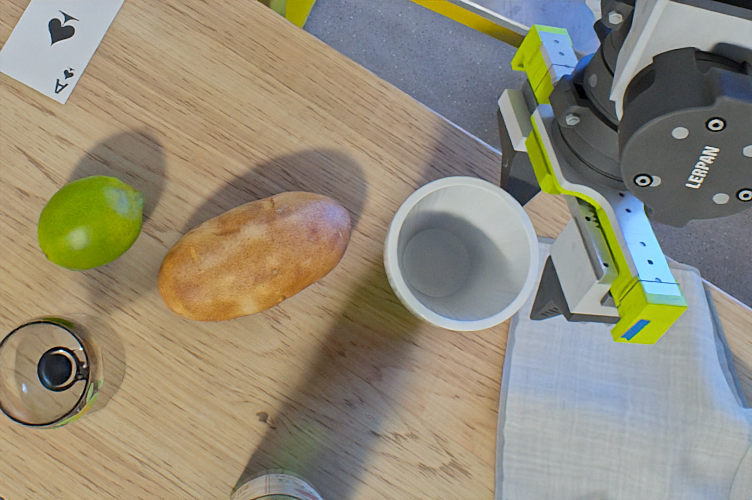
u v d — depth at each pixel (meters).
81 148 0.713
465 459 0.662
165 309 0.685
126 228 0.655
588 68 0.513
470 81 1.549
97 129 0.717
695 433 0.638
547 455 0.658
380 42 1.564
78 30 0.734
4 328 0.681
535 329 0.680
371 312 0.686
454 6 0.760
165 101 0.723
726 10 0.426
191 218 0.701
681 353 0.661
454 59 1.557
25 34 0.733
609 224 0.508
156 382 0.673
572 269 0.514
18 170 0.709
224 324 0.683
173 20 0.738
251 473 0.659
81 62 0.728
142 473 0.658
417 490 0.657
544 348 0.676
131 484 0.656
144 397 0.670
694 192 0.432
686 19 0.428
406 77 1.550
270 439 0.664
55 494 0.654
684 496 0.637
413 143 0.716
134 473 0.658
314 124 0.719
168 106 0.722
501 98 0.610
